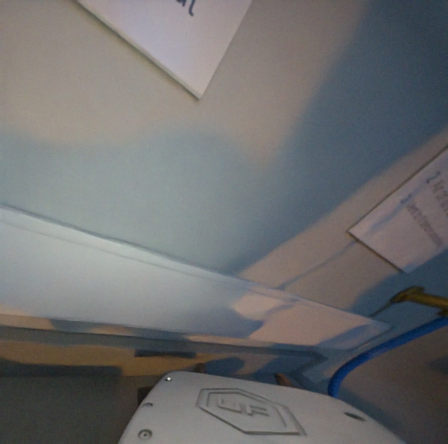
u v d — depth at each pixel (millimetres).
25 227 71
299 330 181
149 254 91
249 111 81
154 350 166
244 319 145
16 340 123
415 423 360
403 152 109
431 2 71
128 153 82
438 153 115
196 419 61
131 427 61
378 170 114
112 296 100
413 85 88
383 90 87
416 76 86
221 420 61
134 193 94
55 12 56
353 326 204
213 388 87
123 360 166
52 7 55
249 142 89
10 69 61
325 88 82
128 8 56
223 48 66
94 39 61
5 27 56
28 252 75
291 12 65
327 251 154
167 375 110
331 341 221
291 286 176
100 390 163
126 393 169
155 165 88
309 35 70
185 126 80
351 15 69
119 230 105
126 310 110
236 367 239
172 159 87
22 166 78
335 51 74
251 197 108
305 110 86
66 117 71
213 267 139
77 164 81
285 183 107
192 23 61
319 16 67
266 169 99
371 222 138
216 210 109
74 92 67
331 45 73
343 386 460
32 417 126
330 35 71
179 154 87
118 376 186
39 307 95
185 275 101
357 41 74
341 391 460
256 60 71
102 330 161
